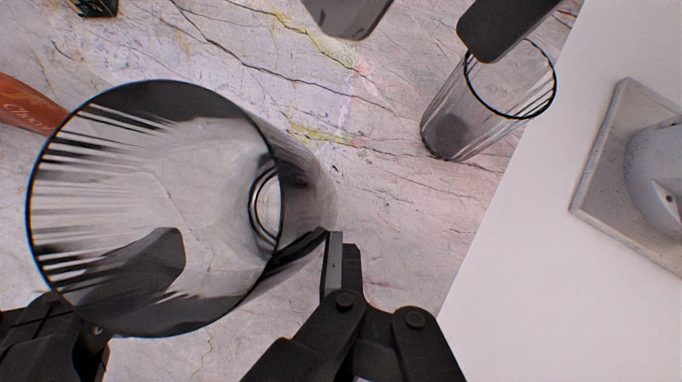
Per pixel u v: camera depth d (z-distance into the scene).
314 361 0.058
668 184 0.260
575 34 0.341
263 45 0.291
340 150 0.274
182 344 0.225
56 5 0.278
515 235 0.276
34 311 0.074
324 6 0.051
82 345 0.081
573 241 0.281
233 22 0.294
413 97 0.296
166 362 0.221
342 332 0.071
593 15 0.351
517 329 0.256
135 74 0.271
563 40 0.333
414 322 0.072
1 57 0.261
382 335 0.076
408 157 0.280
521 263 0.271
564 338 0.259
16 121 0.215
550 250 0.276
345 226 0.258
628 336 0.265
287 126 0.274
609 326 0.266
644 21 0.357
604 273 0.277
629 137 0.300
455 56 0.312
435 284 0.255
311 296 0.242
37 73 0.261
